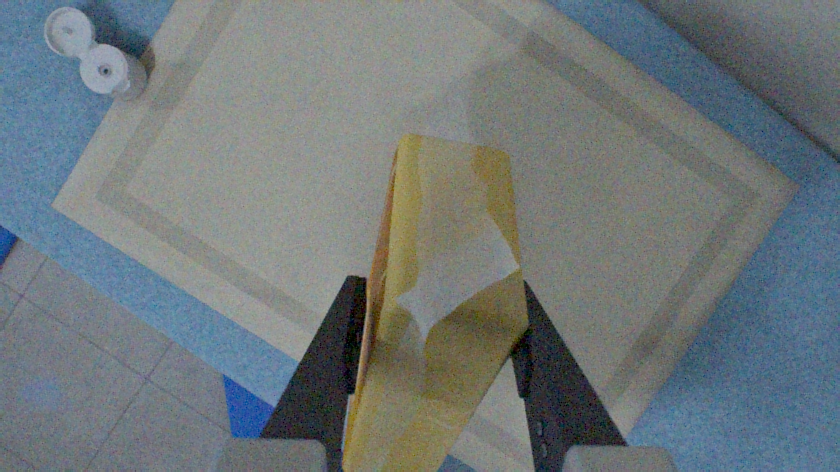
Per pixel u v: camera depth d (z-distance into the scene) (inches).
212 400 49.54
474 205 5.49
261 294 14.07
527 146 14.00
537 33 13.72
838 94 14.53
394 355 5.12
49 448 49.34
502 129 13.93
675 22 16.47
